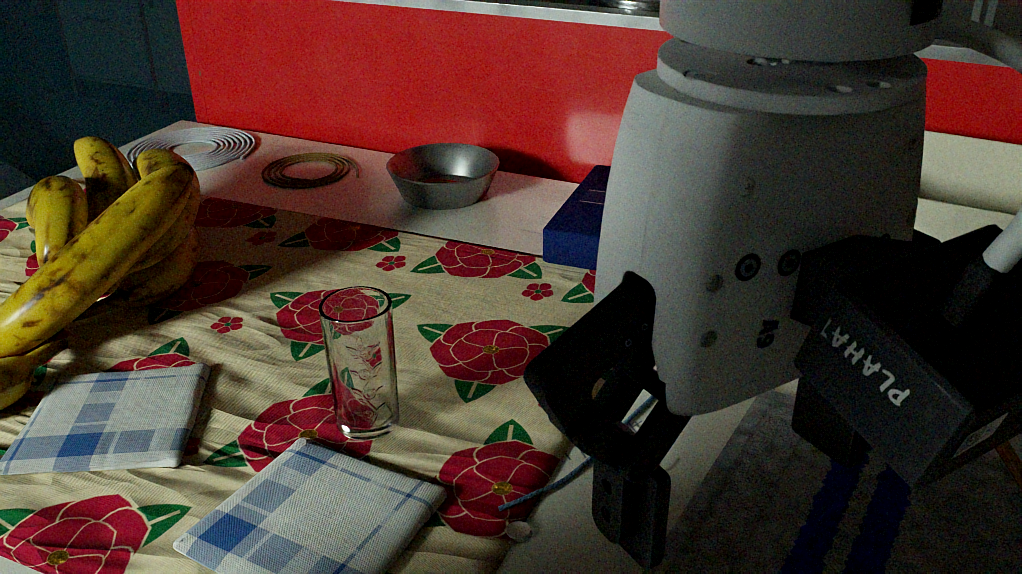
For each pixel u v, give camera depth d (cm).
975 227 55.2
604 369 26.8
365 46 90.4
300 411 54.4
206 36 98.2
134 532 45.7
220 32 97.2
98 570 43.5
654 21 77.2
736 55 26.5
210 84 101.0
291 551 43.6
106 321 63.6
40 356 56.9
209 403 55.2
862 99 23.2
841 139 25.1
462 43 85.8
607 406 29.8
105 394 54.9
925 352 21.3
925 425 21.3
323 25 91.3
